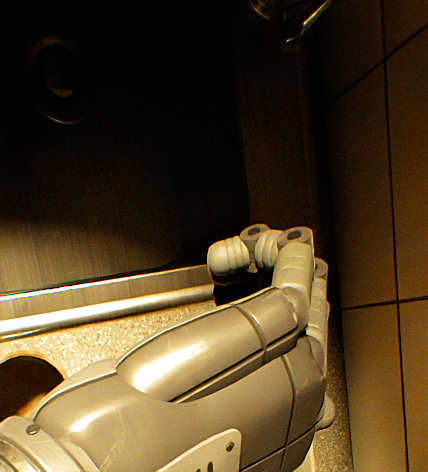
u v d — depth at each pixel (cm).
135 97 65.7
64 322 49.7
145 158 67.2
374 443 60.2
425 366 50.3
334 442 64.1
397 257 50.9
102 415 14.1
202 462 15.9
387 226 51.3
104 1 62.9
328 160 57.9
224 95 54.9
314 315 18.4
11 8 59.5
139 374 14.6
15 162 61.7
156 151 67.6
